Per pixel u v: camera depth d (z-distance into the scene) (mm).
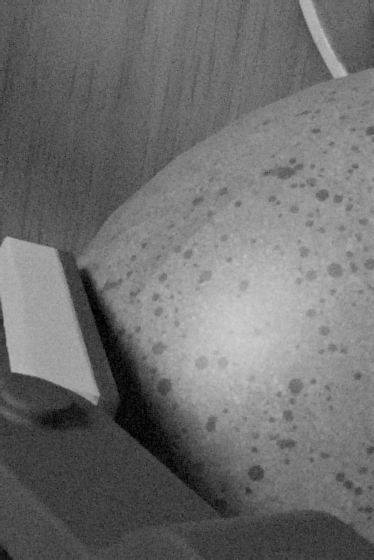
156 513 74
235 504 107
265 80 395
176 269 113
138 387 111
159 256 115
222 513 108
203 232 114
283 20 392
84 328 103
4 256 120
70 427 82
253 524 65
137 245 118
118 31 370
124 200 386
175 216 118
